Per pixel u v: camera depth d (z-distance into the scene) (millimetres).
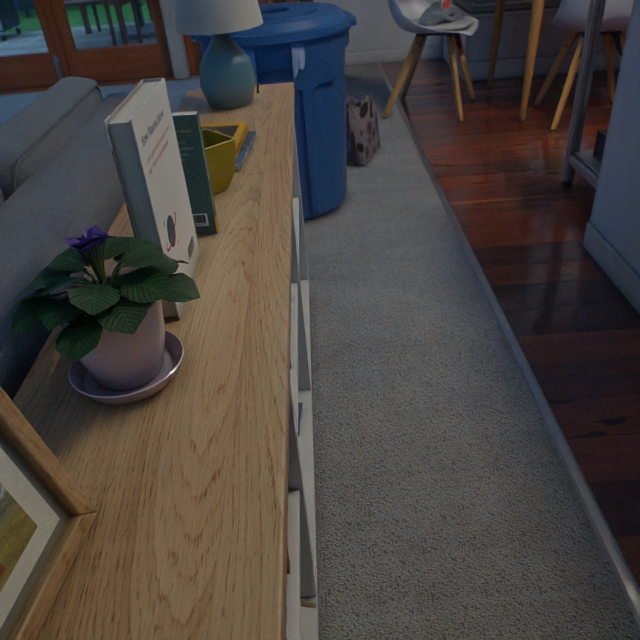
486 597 1145
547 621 1100
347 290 2052
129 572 465
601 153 2406
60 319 543
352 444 1482
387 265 2168
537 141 3070
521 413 1528
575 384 1600
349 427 1529
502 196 2570
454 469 1398
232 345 692
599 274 2025
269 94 1561
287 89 1588
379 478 1391
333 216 2526
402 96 3845
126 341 585
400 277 2096
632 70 1782
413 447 1460
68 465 560
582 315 1845
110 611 441
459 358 1720
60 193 972
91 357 592
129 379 618
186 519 502
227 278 816
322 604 1156
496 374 1654
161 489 529
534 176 2717
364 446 1474
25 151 1062
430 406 1570
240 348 687
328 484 1387
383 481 1384
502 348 1743
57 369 679
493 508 1304
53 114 1197
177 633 424
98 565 472
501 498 1324
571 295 1936
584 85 2367
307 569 1035
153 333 606
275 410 600
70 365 649
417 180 2771
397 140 3225
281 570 459
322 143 2349
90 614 440
